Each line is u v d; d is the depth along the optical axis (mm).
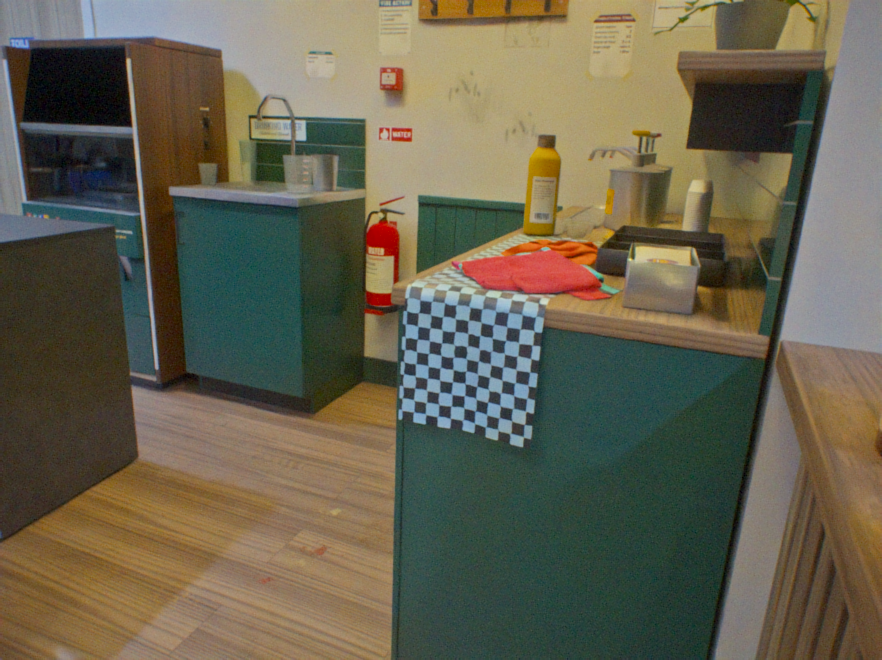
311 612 1592
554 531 1072
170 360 2848
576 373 988
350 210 2731
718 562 974
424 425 1121
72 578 1677
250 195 2435
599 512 1031
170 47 2597
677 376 929
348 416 2692
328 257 2621
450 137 2618
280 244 2452
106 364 2080
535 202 1631
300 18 2748
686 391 929
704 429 932
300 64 2802
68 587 1644
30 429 1844
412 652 1266
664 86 2265
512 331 994
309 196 2426
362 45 2668
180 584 1670
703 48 2189
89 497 2040
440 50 2545
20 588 1634
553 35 2366
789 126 881
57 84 2713
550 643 1132
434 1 2483
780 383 872
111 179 2984
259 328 2596
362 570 1752
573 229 1819
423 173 2704
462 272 1184
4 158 3694
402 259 2845
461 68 2530
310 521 1961
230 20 2884
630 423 974
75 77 2675
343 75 2735
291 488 2137
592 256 1326
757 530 934
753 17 941
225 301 2631
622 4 2252
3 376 1744
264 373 2646
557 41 2366
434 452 1127
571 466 1030
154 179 2619
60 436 1946
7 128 3622
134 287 2738
